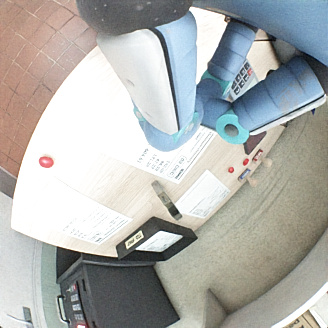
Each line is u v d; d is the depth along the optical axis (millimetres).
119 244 342
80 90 145
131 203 285
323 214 217
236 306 238
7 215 424
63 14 323
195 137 264
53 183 186
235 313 206
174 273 455
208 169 336
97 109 169
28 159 148
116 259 406
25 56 357
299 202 305
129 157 227
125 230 327
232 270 338
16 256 310
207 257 423
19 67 372
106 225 287
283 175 390
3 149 532
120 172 236
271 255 285
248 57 213
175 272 455
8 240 329
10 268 221
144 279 414
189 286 385
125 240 339
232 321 162
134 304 279
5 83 358
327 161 266
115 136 199
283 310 73
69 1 272
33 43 340
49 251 514
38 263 390
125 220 304
